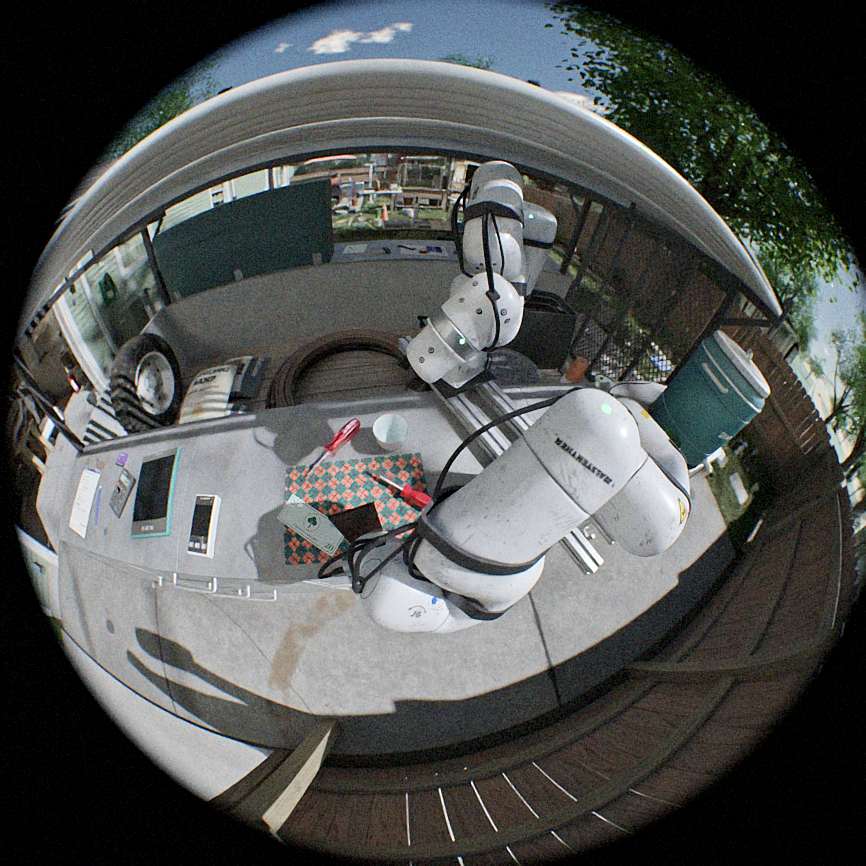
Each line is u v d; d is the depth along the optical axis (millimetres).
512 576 180
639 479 192
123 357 601
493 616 210
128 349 628
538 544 162
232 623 914
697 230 324
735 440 2459
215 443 555
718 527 1646
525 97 102
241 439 578
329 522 503
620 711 636
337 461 588
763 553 1085
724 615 850
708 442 606
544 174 659
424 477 597
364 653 1015
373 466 595
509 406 719
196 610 868
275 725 603
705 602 1218
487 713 869
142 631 562
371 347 1587
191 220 680
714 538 1575
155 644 568
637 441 143
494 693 947
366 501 545
